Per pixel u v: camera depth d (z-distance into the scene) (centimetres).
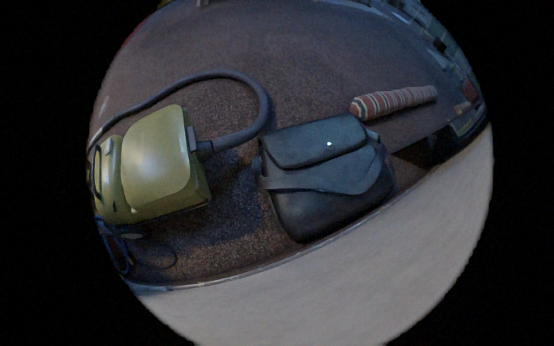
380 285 8.7
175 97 55.8
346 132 47.3
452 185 18.2
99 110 47.7
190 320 9.3
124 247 31.2
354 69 74.2
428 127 69.3
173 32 75.9
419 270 7.2
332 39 83.3
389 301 6.1
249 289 20.7
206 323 9.2
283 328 7.7
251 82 58.2
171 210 33.9
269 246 42.9
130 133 28.7
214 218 43.5
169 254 37.0
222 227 43.0
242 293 19.2
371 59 81.6
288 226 38.8
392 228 21.3
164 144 29.2
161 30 78.9
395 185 54.4
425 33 146.2
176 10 99.2
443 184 23.3
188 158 30.9
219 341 5.7
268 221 45.4
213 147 39.7
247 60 66.8
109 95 52.4
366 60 80.0
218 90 58.9
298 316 9.1
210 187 46.4
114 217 23.3
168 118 31.6
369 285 9.6
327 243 36.5
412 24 191.1
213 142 39.2
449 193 16.5
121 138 29.6
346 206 40.2
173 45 69.2
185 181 29.1
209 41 71.1
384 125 63.4
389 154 58.7
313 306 10.1
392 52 93.0
